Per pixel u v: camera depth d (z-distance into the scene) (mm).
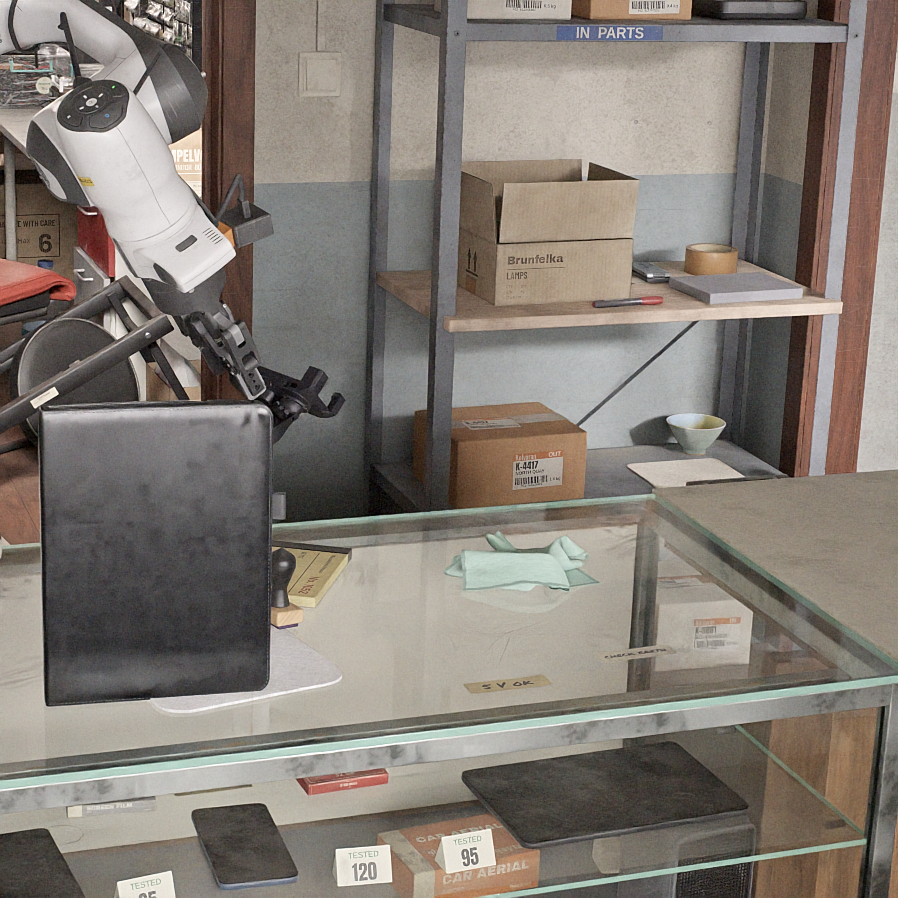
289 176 3834
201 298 1986
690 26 3594
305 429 3988
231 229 2004
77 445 1718
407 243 3952
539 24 3498
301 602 2029
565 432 3821
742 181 4136
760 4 3728
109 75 1966
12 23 2036
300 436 3989
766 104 4131
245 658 1811
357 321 3962
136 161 1877
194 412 1736
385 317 3956
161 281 1944
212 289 1990
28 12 2041
